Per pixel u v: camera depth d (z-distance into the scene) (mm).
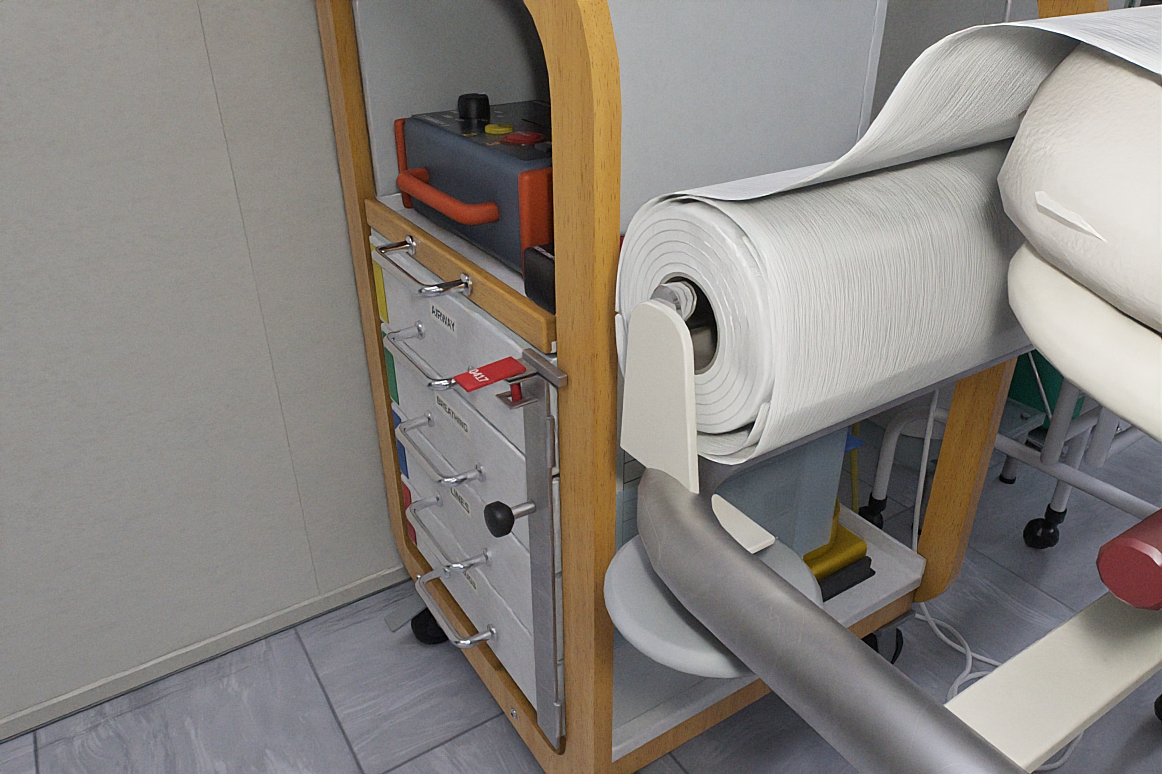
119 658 1036
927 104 260
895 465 1479
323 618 1160
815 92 599
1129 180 197
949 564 935
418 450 768
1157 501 1384
